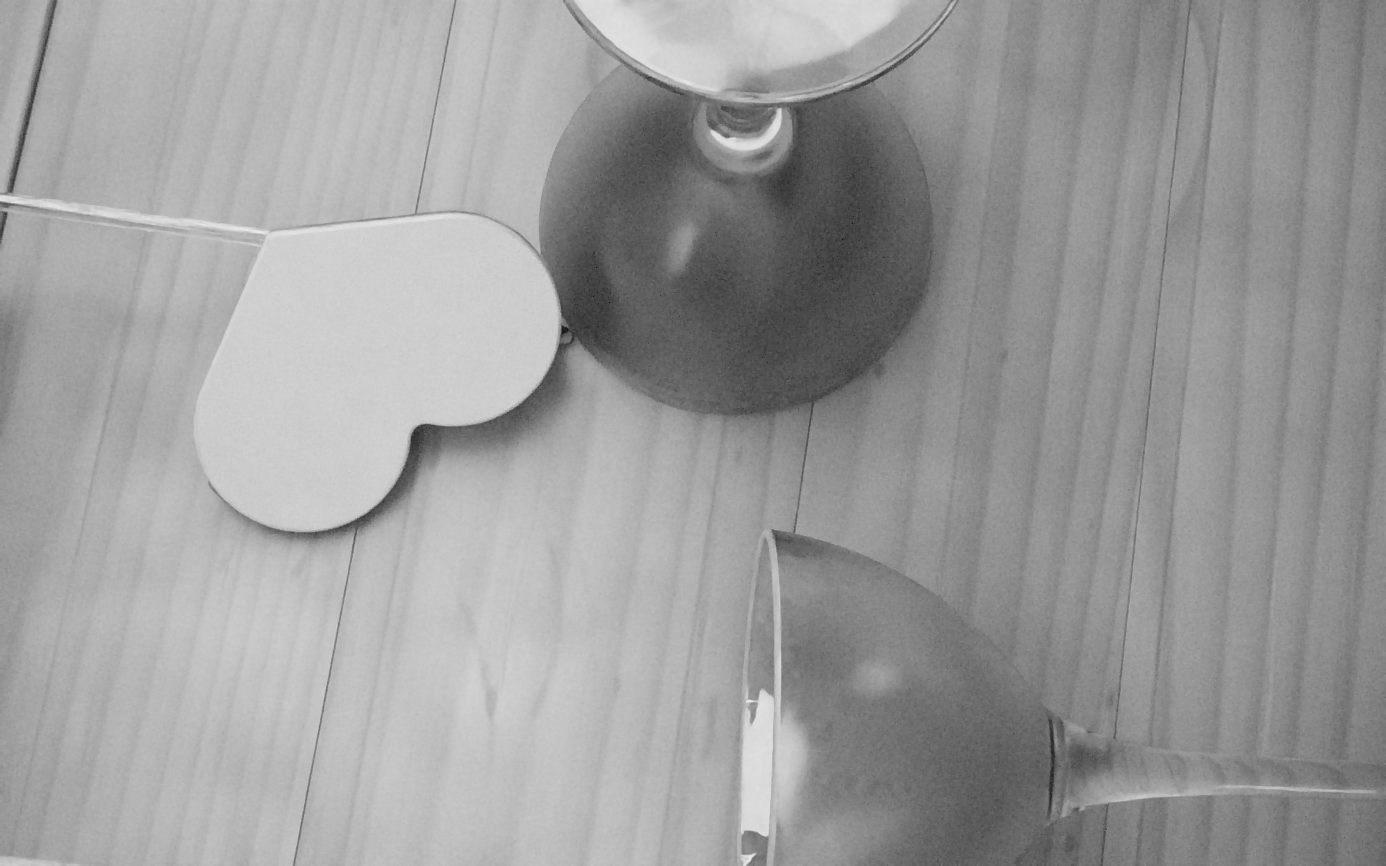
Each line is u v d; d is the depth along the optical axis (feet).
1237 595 1.806
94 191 1.879
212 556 1.806
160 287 1.859
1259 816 1.764
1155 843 1.759
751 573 1.807
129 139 1.890
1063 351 1.853
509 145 1.891
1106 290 1.866
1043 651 1.794
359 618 1.795
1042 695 1.786
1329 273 1.871
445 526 1.814
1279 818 1.764
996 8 1.925
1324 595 1.807
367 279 1.749
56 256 1.865
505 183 1.883
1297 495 1.826
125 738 1.771
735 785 1.767
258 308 1.747
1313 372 1.850
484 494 1.820
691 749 1.773
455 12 1.919
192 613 1.795
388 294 1.754
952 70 1.911
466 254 1.752
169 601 1.797
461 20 1.918
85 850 1.751
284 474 1.781
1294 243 1.877
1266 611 1.803
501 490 1.821
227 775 1.765
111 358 1.845
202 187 1.880
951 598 1.803
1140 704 1.785
